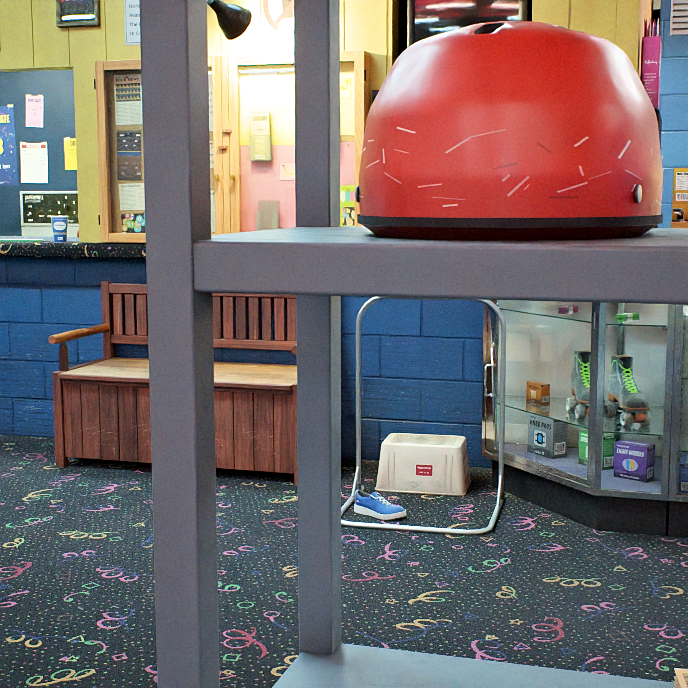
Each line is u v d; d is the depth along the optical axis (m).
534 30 0.652
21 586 3.688
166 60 0.632
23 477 5.102
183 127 0.634
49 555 4.003
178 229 0.644
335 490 0.936
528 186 0.624
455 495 4.769
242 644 3.210
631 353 4.738
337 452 0.938
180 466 0.664
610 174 0.641
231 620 3.391
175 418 0.660
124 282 5.679
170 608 0.679
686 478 4.183
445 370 5.256
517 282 0.593
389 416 5.366
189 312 0.649
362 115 5.051
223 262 0.641
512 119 0.623
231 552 4.031
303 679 0.896
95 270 5.718
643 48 4.783
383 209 0.670
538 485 4.609
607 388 4.866
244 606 3.505
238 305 5.445
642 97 0.677
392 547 4.084
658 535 4.219
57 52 5.551
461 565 3.885
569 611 3.457
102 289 5.637
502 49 0.638
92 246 5.531
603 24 4.789
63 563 3.916
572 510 4.412
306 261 0.626
